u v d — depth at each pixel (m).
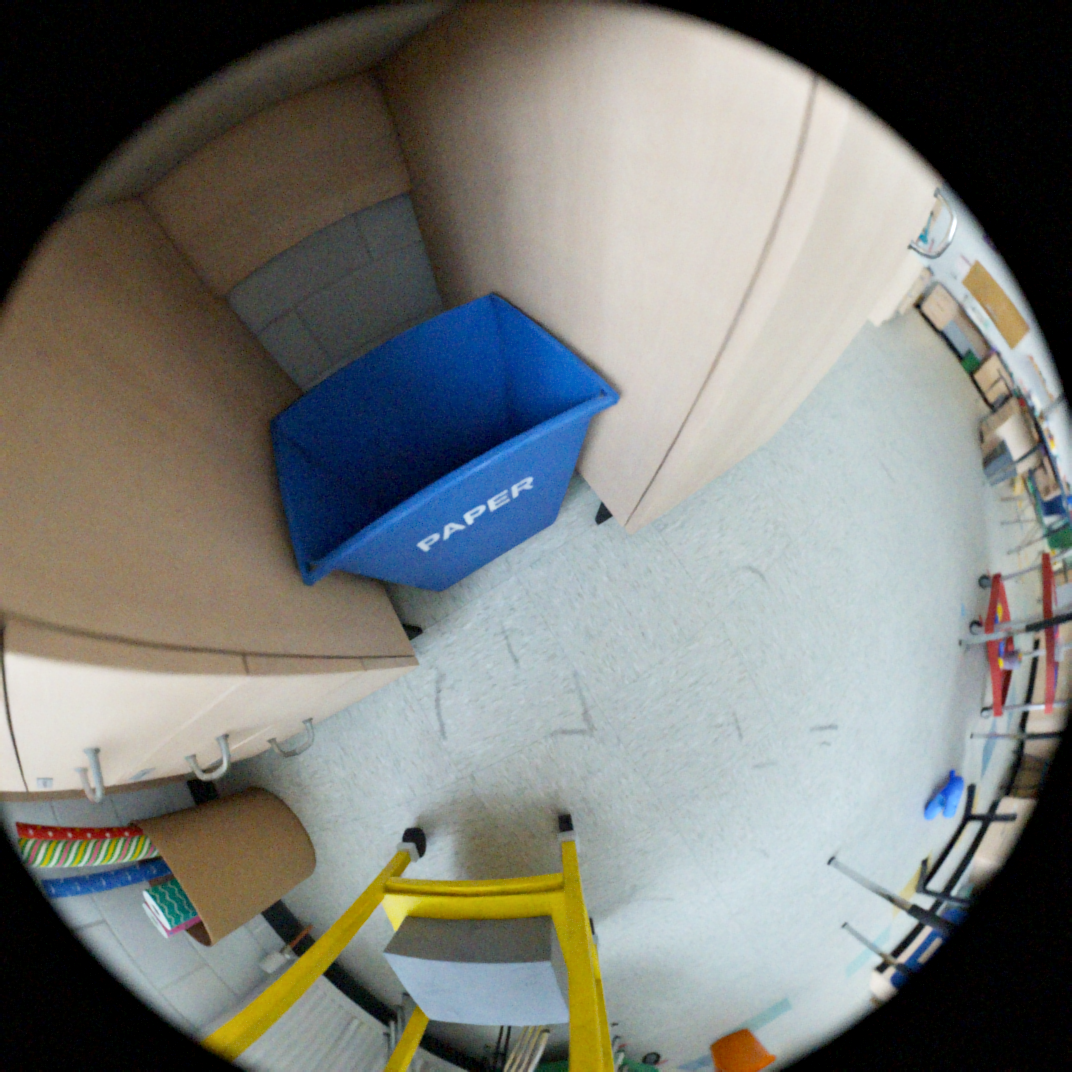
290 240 0.295
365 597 0.466
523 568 0.656
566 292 0.283
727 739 0.519
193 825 0.293
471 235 0.331
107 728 0.088
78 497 0.069
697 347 0.196
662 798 0.504
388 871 0.368
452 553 0.487
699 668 0.567
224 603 0.186
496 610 0.640
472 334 0.418
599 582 0.634
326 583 0.370
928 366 0.747
